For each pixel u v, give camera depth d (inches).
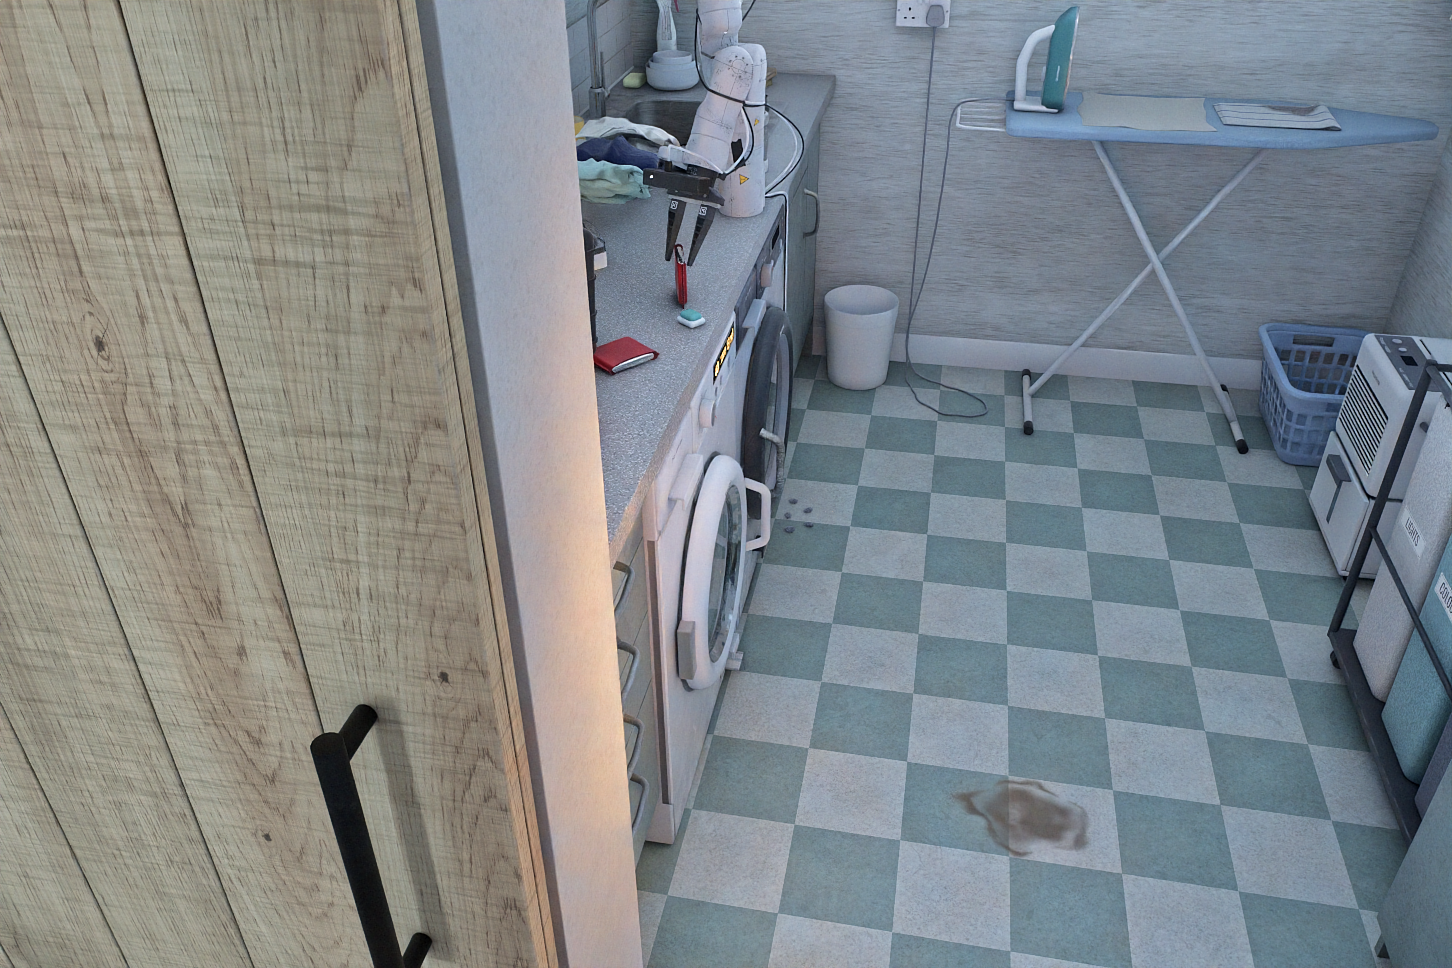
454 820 33.88
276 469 27.81
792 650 101.78
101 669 33.32
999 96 129.10
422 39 23.73
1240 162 127.85
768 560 113.01
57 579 31.56
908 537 116.04
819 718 94.66
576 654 37.90
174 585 30.76
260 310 25.38
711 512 76.78
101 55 22.81
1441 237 121.47
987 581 109.85
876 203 138.51
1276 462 127.35
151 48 22.52
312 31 21.69
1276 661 99.96
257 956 40.27
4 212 25.31
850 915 78.75
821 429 134.42
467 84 25.18
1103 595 107.89
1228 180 129.13
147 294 25.75
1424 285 124.54
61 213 25.03
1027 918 78.42
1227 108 118.27
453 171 25.19
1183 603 106.78
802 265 130.80
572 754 38.60
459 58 24.65
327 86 22.22
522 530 31.53
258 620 30.86
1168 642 102.20
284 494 28.20
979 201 135.93
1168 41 122.70
